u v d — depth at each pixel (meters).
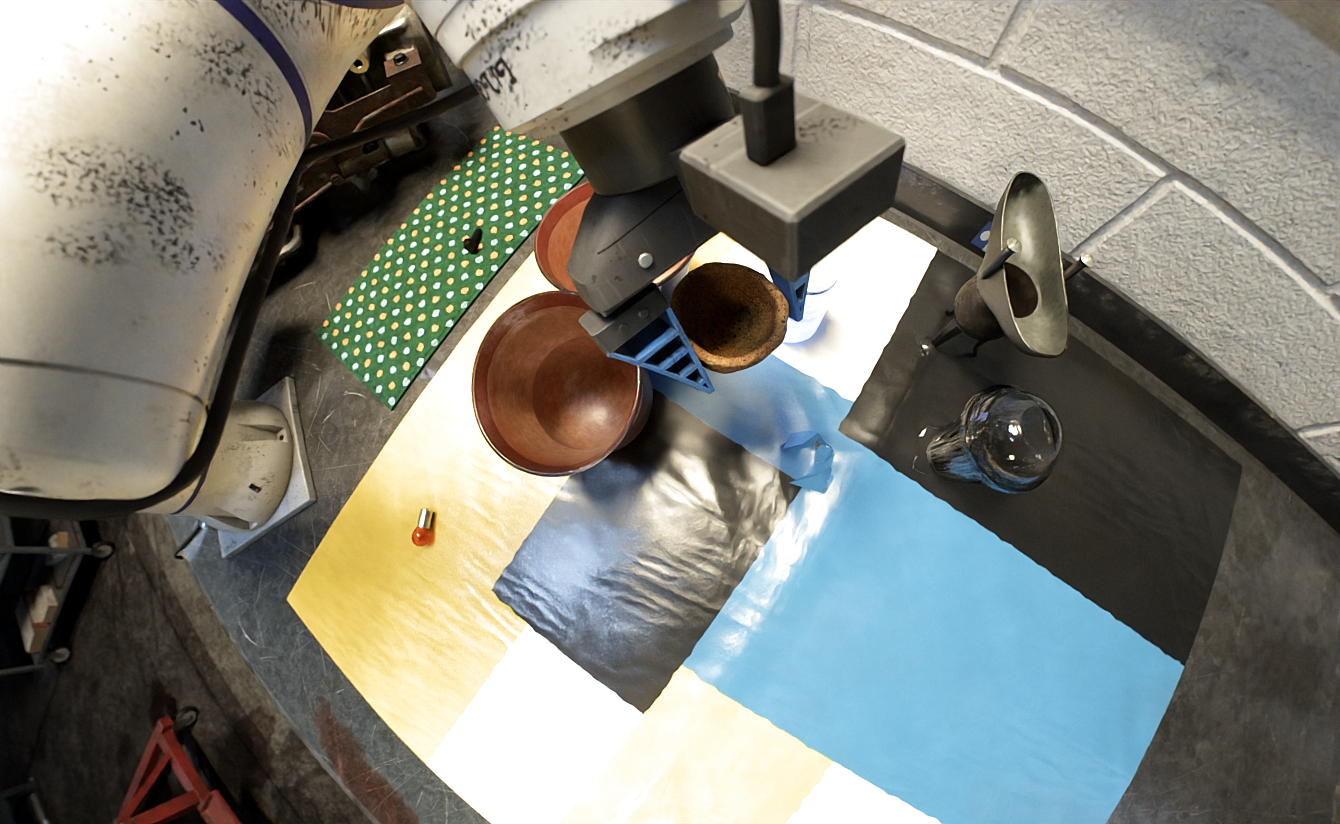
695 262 0.524
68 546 1.390
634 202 0.141
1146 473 0.398
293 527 0.492
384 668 0.434
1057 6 0.226
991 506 0.415
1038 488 0.413
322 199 0.650
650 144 0.123
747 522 0.440
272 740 1.235
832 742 0.374
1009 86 0.306
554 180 0.580
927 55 0.331
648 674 0.411
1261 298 0.267
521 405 0.405
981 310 0.362
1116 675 0.348
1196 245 0.288
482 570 0.454
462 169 0.611
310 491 0.492
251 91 0.084
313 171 0.488
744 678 0.398
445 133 0.649
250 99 0.085
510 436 0.369
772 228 0.092
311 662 0.443
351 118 0.456
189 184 0.074
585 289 0.157
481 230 0.564
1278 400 0.314
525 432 0.391
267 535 0.494
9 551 1.023
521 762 0.396
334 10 0.097
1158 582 0.366
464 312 0.540
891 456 0.437
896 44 0.340
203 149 0.075
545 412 0.451
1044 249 0.330
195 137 0.072
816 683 0.392
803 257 0.096
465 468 0.486
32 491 0.051
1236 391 0.344
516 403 0.399
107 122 0.054
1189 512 0.379
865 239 0.510
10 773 1.238
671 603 0.427
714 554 0.436
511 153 0.607
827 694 0.388
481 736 0.406
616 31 0.086
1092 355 0.442
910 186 0.469
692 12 0.089
